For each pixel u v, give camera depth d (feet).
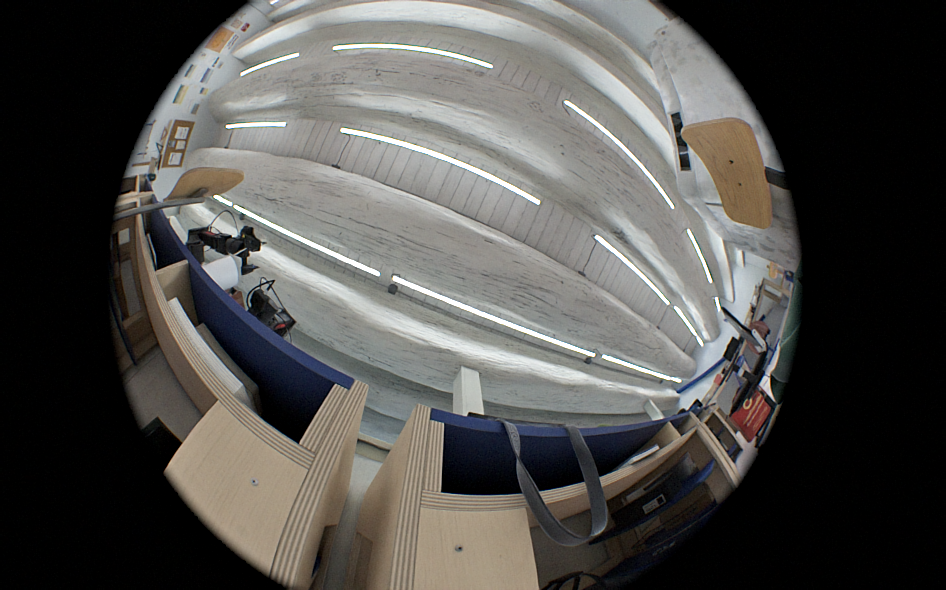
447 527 0.256
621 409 6.063
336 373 0.626
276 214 3.925
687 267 4.278
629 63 2.256
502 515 0.315
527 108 3.235
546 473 0.902
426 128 4.398
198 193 0.504
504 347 5.986
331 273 5.616
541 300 4.446
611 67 2.151
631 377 7.653
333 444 0.381
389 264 4.578
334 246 5.957
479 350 5.343
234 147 4.177
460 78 3.026
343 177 3.925
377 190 4.048
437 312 6.645
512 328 6.838
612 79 2.464
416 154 5.135
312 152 4.896
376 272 5.611
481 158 4.926
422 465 0.442
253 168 3.282
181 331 0.229
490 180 5.373
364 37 3.202
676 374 6.526
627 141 4.564
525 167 4.612
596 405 5.636
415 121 4.223
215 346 0.481
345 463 0.543
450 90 3.261
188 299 0.463
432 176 5.349
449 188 5.465
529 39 2.539
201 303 0.515
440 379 4.803
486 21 2.253
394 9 1.847
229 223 4.570
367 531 0.398
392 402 6.172
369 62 2.687
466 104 3.470
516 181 5.368
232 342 0.574
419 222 3.996
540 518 0.282
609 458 0.977
